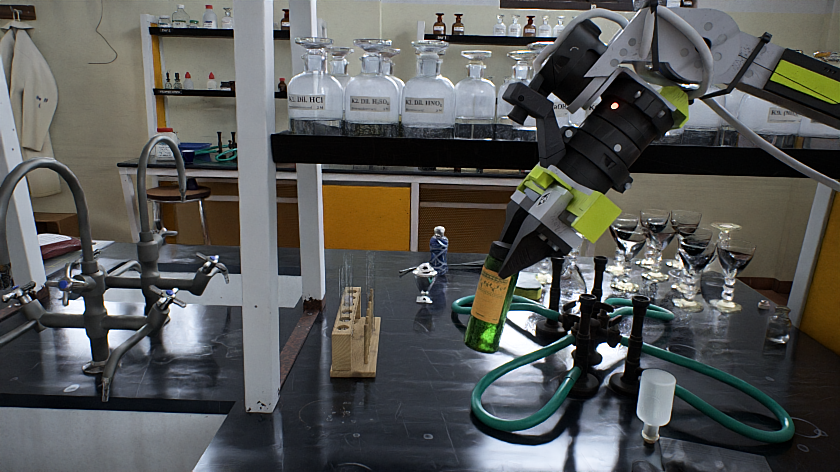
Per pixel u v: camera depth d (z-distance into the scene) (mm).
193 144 3391
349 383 841
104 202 3594
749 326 1085
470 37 3083
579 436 728
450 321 1070
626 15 3254
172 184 3275
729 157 704
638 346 822
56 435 802
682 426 756
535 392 830
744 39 431
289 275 1363
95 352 853
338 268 1356
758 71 435
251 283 730
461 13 3269
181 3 3285
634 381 836
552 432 735
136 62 3374
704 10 428
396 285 1253
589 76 456
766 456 698
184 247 1490
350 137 704
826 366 933
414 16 3278
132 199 2992
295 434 717
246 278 729
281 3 3275
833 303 1000
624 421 764
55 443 805
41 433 802
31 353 905
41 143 3381
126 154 3514
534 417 729
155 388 813
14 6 3290
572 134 478
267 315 737
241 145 698
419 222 3586
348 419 751
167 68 3379
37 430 801
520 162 714
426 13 3273
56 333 977
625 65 3323
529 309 1008
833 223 1006
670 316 1056
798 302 1083
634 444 715
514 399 810
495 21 3276
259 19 671
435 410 777
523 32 3288
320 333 1005
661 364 925
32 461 812
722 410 796
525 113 476
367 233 3033
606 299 1203
